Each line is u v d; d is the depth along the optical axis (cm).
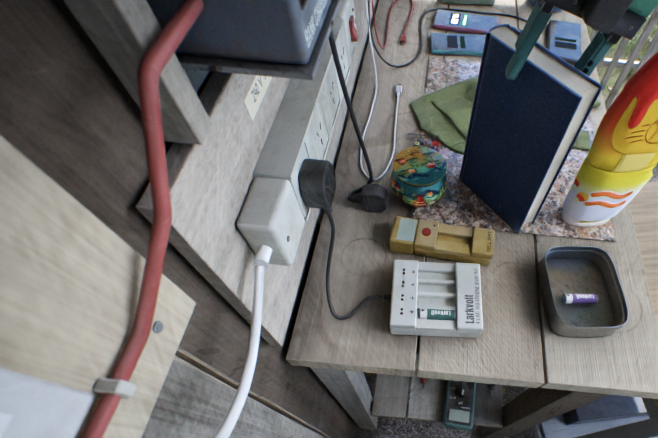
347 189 62.8
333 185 37.4
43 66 16.7
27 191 14.3
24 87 16.0
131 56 18.4
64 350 16.4
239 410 25.3
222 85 27.2
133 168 22.2
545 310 52.9
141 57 18.4
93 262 17.5
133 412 20.9
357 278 54.8
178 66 20.5
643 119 42.5
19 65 15.7
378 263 56.2
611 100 195.4
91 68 19.0
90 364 17.8
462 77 78.2
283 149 34.0
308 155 36.8
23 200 14.2
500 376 48.7
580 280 55.9
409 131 70.2
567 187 64.7
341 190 62.7
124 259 19.3
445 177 58.2
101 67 19.5
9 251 13.9
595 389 49.4
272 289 39.3
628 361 50.4
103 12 16.7
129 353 19.1
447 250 54.4
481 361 49.6
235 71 22.7
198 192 25.1
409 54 81.9
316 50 23.7
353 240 58.0
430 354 49.7
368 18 67.8
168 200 19.1
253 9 20.0
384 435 129.3
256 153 32.9
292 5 19.8
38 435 12.7
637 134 44.2
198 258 26.3
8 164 13.6
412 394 102.8
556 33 86.0
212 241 27.3
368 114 72.0
